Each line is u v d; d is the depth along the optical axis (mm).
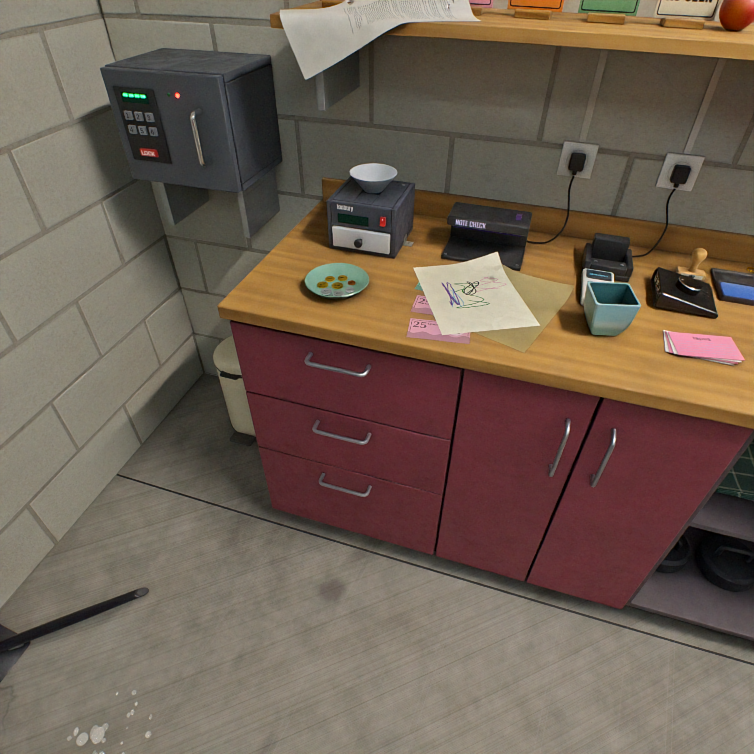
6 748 1264
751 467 1320
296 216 1654
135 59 1308
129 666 1411
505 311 1132
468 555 1506
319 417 1308
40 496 1578
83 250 1542
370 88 1337
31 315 1419
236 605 1541
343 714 1330
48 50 1301
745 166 1189
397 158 1432
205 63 1270
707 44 864
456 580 1605
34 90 1288
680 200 1277
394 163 1444
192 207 1632
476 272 1255
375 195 1281
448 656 1438
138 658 1427
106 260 1637
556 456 1086
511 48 1184
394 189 1310
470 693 1369
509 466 1206
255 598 1558
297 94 1404
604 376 975
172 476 1895
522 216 1266
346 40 1018
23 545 1554
